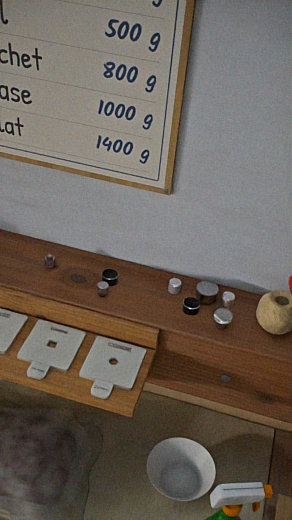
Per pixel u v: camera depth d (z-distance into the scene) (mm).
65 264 1108
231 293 1052
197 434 1284
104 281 1068
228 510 969
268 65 828
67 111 955
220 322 990
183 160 962
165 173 975
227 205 991
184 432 1285
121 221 1078
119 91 907
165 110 905
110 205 1062
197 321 1020
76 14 852
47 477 1122
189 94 888
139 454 1235
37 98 957
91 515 1127
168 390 1343
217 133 915
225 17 805
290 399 1022
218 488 957
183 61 849
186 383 1077
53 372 974
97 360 990
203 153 943
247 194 966
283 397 1024
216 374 1038
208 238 1045
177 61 852
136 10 823
